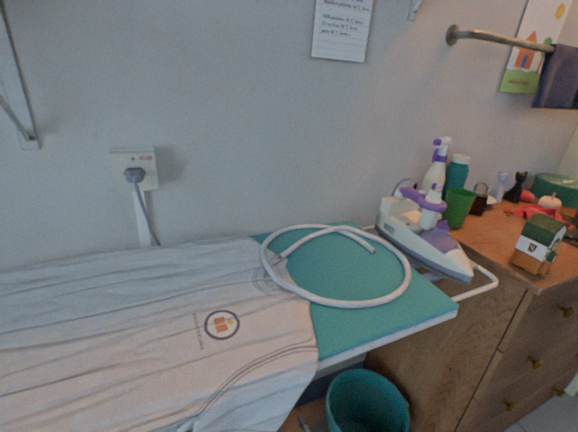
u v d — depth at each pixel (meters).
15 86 0.481
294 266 0.634
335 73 0.709
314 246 0.711
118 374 0.387
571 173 1.301
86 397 0.359
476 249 0.786
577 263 0.769
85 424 0.333
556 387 1.231
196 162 0.656
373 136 0.833
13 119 0.460
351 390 1.155
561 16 0.949
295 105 0.699
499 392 0.900
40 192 0.556
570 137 1.288
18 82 0.480
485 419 0.962
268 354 0.434
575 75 0.972
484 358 0.808
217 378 0.392
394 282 0.616
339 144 0.796
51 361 0.395
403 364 1.094
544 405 1.348
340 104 0.748
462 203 0.844
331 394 1.075
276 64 0.643
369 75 0.750
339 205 0.884
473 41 0.847
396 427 1.048
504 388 0.906
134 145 0.591
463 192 0.896
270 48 0.625
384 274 0.637
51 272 0.542
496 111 1.012
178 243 0.716
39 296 0.492
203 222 0.721
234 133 0.665
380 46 0.730
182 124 0.612
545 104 0.986
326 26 0.648
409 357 1.063
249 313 0.500
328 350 0.455
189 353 0.424
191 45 0.563
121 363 0.401
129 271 0.566
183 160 0.642
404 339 1.075
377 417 1.150
